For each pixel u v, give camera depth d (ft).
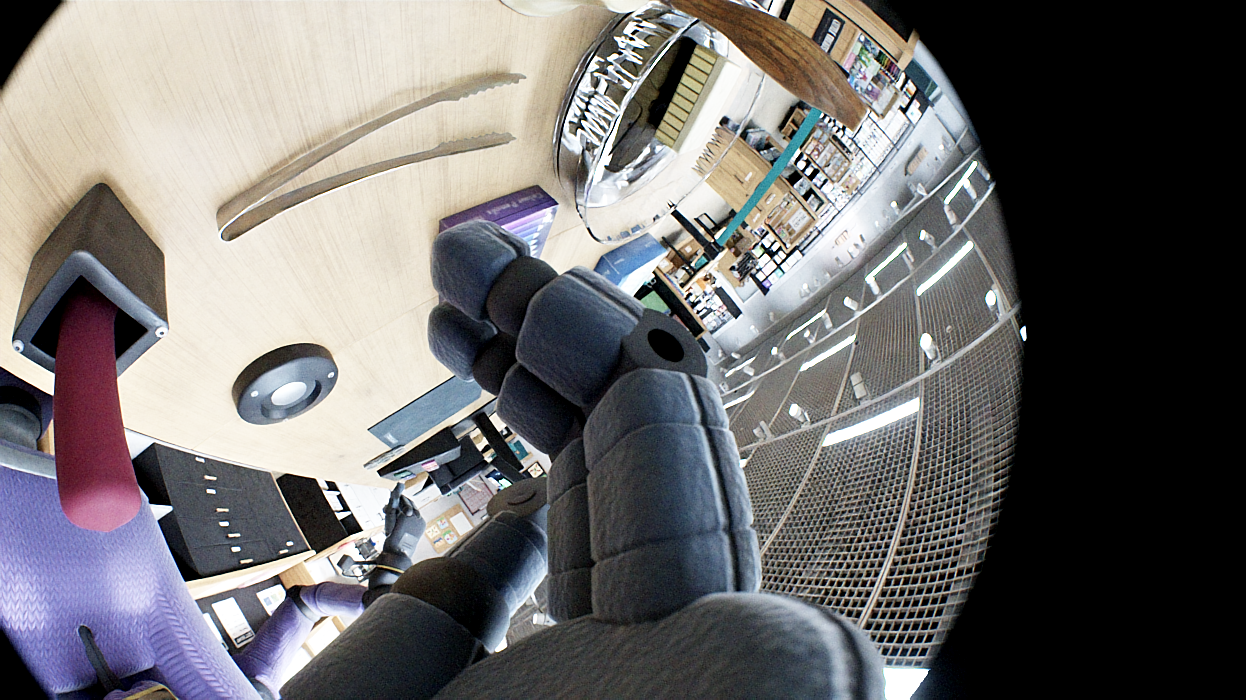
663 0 0.218
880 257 12.434
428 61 0.406
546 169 0.828
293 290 0.663
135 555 0.698
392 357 1.218
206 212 0.389
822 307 19.456
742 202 8.776
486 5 0.346
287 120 0.365
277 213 0.444
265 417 0.858
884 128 6.985
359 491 14.127
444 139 0.574
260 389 0.755
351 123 0.437
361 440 1.781
